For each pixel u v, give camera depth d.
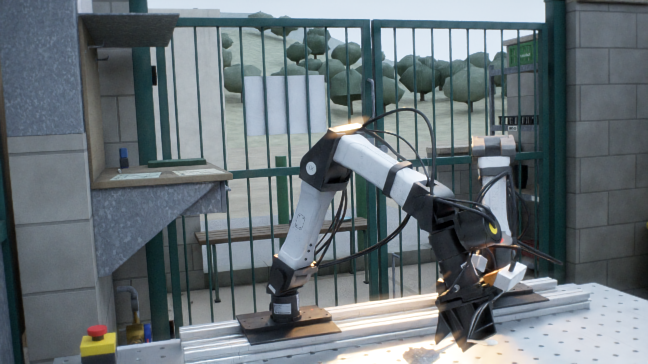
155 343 1.375
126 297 2.637
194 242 4.394
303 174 1.200
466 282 1.022
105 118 2.544
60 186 1.683
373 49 2.993
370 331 1.314
